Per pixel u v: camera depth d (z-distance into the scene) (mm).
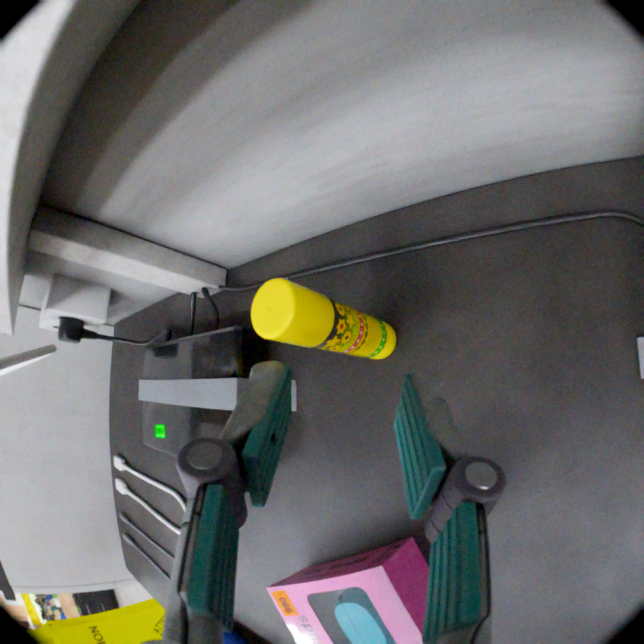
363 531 173
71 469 400
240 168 163
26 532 277
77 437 427
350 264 211
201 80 100
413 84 106
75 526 367
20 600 1725
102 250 197
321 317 127
